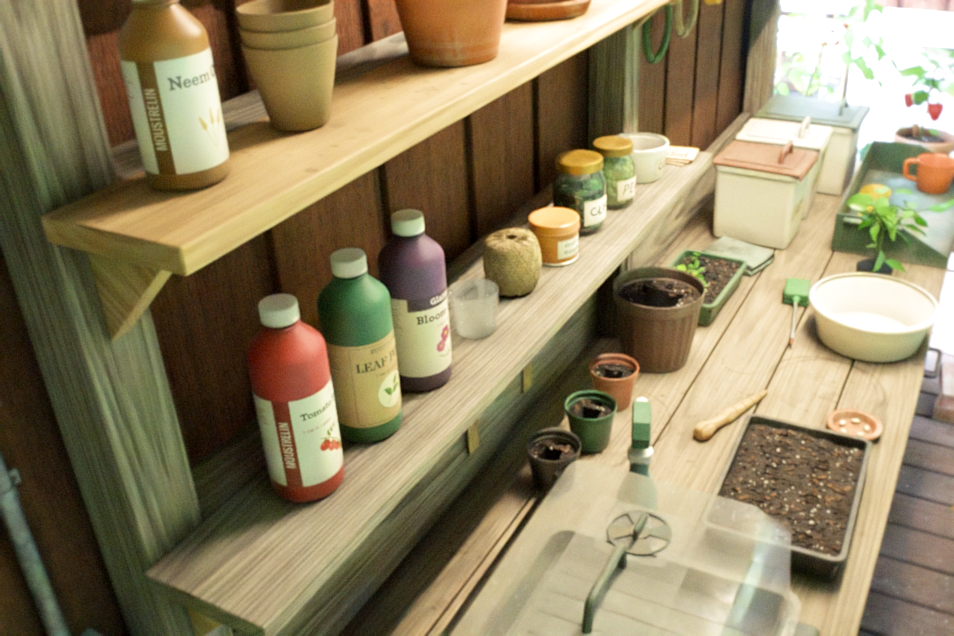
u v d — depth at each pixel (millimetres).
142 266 669
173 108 643
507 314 1196
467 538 1388
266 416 845
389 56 1005
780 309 1945
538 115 1554
